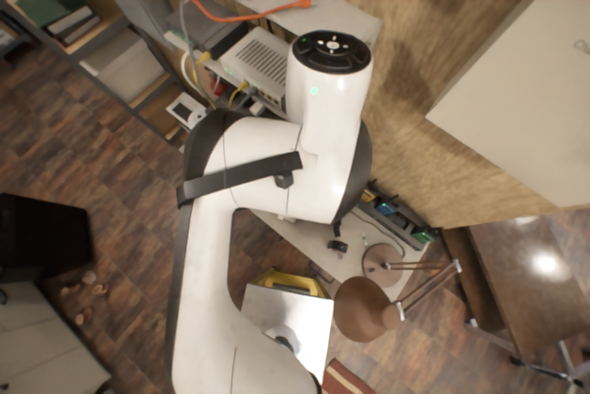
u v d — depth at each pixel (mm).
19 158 1873
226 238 203
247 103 852
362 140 187
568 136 244
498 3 257
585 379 1192
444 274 1655
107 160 1878
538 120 252
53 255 1364
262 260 1669
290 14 347
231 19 354
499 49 225
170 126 1840
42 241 1328
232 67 485
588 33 175
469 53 321
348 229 849
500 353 1503
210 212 177
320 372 781
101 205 1765
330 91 157
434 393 1434
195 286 158
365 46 166
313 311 839
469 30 298
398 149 622
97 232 1703
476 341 1525
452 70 357
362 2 363
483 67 248
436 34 330
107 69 1194
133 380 1427
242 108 863
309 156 169
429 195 699
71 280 1598
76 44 1003
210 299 164
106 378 1393
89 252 1624
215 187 166
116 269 1628
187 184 170
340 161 168
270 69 482
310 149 167
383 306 354
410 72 411
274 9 342
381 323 345
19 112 2009
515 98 251
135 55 1275
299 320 830
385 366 1479
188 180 174
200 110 1304
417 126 508
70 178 1827
